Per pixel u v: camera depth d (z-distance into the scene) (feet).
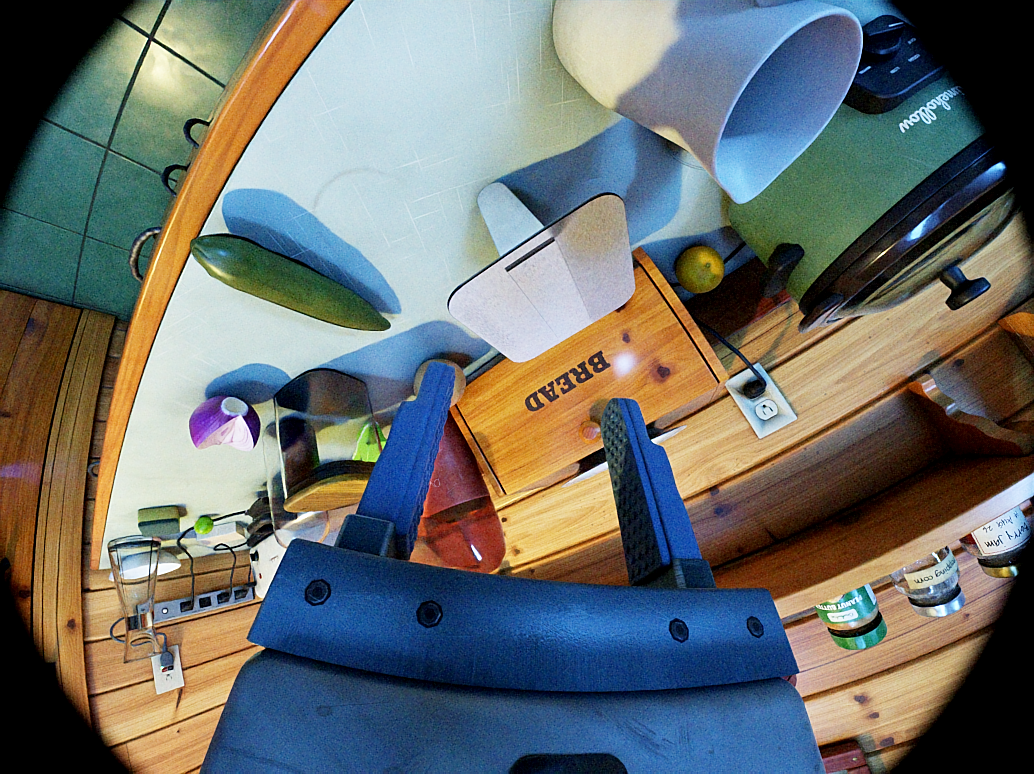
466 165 0.704
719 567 1.606
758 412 1.611
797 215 0.797
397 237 0.805
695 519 1.704
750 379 1.659
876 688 1.076
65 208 1.925
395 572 0.187
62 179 1.759
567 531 2.070
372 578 0.181
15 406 1.873
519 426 1.468
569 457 1.387
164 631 2.160
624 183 0.918
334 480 0.944
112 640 1.816
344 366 1.179
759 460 1.592
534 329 0.952
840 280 0.750
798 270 0.884
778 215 0.858
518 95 0.599
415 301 1.040
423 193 0.726
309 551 0.183
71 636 1.579
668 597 0.204
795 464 1.494
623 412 0.418
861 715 1.075
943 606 0.821
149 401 0.873
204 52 1.678
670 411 1.219
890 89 0.502
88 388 2.476
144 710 1.719
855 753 0.998
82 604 1.771
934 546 0.791
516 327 0.905
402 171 0.659
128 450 1.011
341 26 0.394
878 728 1.017
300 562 0.177
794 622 1.358
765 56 0.252
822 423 1.456
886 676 1.068
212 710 2.091
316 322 0.937
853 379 1.403
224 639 2.513
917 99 0.494
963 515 0.757
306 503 1.009
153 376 0.804
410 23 0.426
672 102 0.375
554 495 2.158
